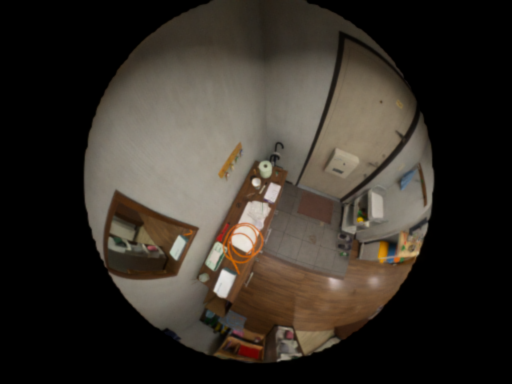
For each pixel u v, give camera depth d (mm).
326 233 1504
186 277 569
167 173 350
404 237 501
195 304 732
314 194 1820
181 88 277
